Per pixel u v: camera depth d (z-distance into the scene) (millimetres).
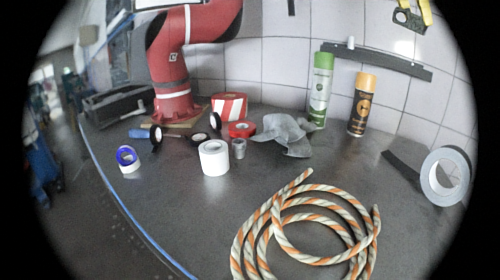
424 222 159
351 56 403
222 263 164
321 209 236
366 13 359
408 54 338
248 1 543
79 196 1095
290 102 667
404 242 145
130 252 782
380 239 164
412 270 101
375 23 359
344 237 177
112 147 397
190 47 798
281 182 298
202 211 238
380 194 243
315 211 234
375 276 118
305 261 156
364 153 371
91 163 1628
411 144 402
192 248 179
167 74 465
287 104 677
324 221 206
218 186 289
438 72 287
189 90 559
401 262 120
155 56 412
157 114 565
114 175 291
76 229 766
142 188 269
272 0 499
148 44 381
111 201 1156
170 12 332
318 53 403
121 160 304
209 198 263
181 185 286
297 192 264
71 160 1624
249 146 411
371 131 489
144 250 828
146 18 877
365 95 394
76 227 782
